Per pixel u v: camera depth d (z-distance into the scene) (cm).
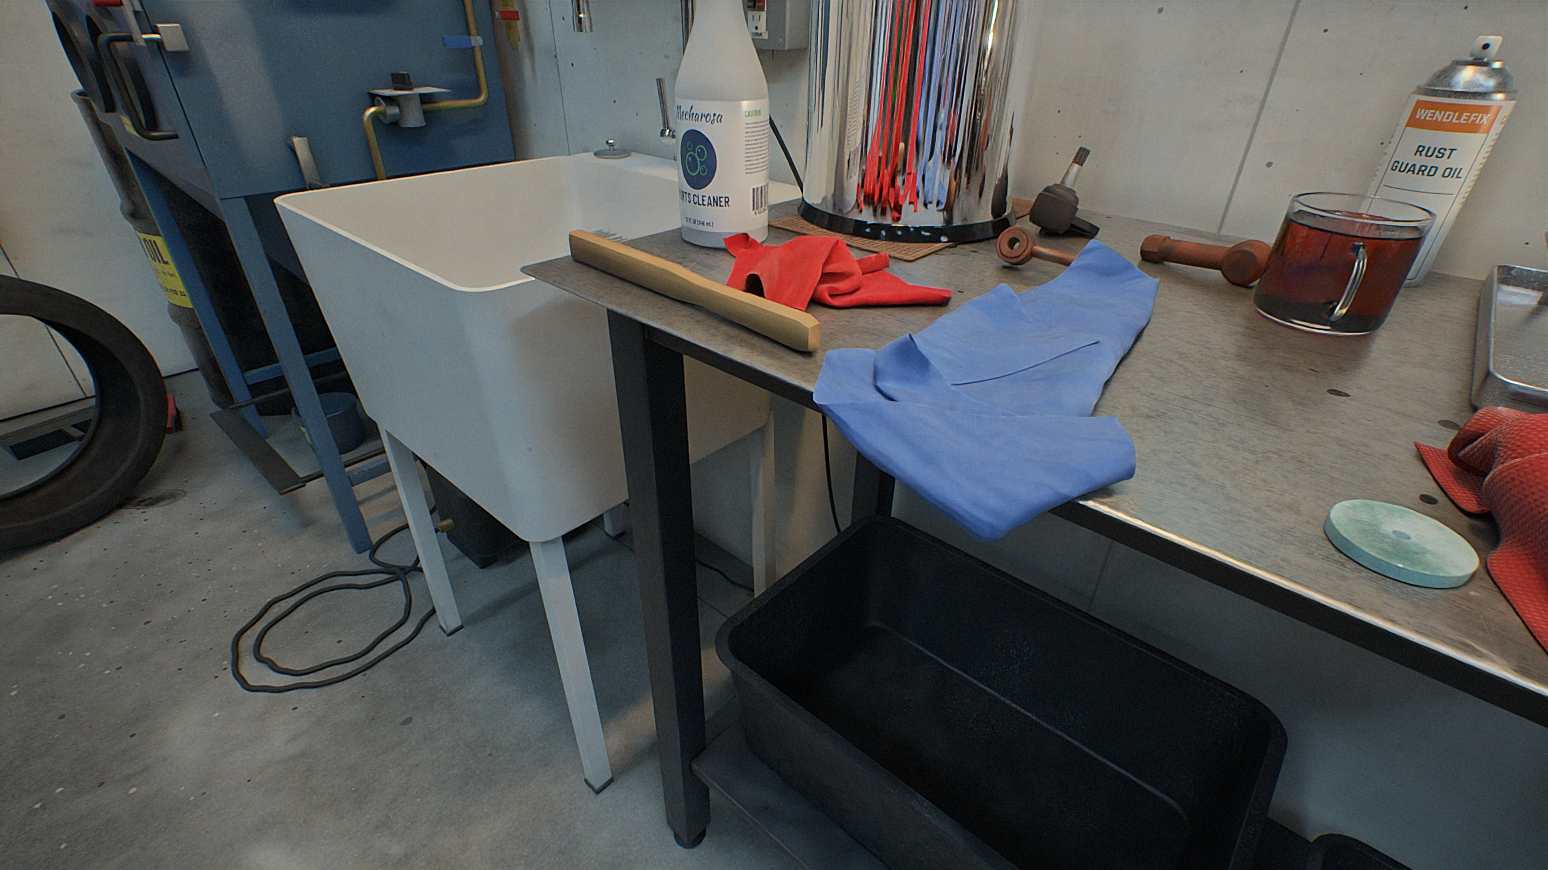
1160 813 90.2
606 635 143.4
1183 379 44.8
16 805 111.2
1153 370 45.8
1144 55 74.0
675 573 78.0
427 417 92.0
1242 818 70.6
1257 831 68.7
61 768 116.6
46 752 119.0
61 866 103.6
